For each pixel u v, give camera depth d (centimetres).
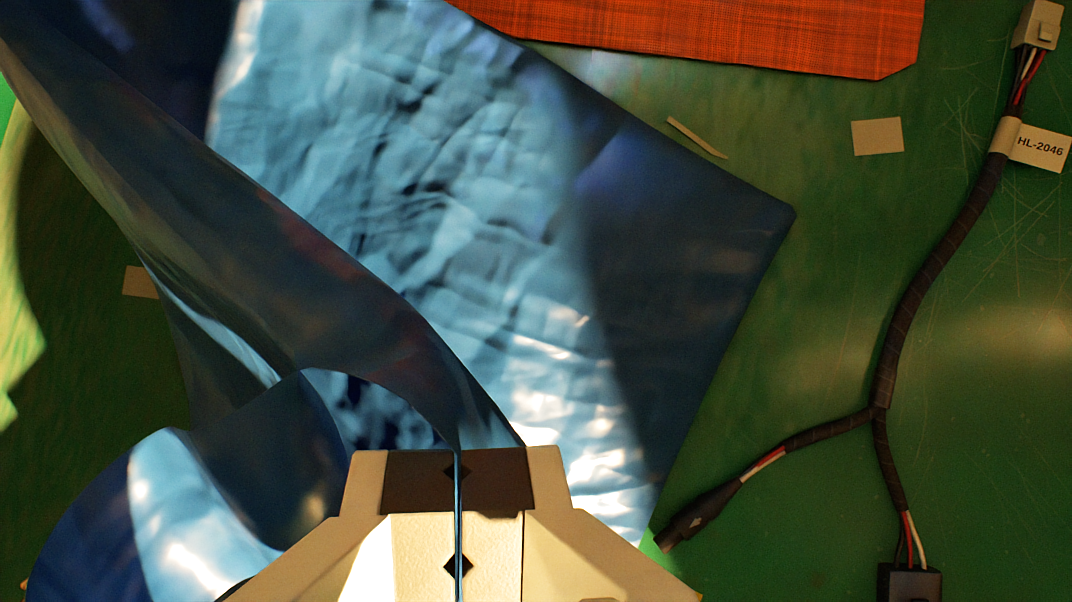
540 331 29.6
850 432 33.0
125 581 19.7
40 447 32.3
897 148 33.6
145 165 17.7
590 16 33.4
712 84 33.6
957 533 32.9
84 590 18.5
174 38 30.7
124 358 32.5
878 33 33.6
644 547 32.6
